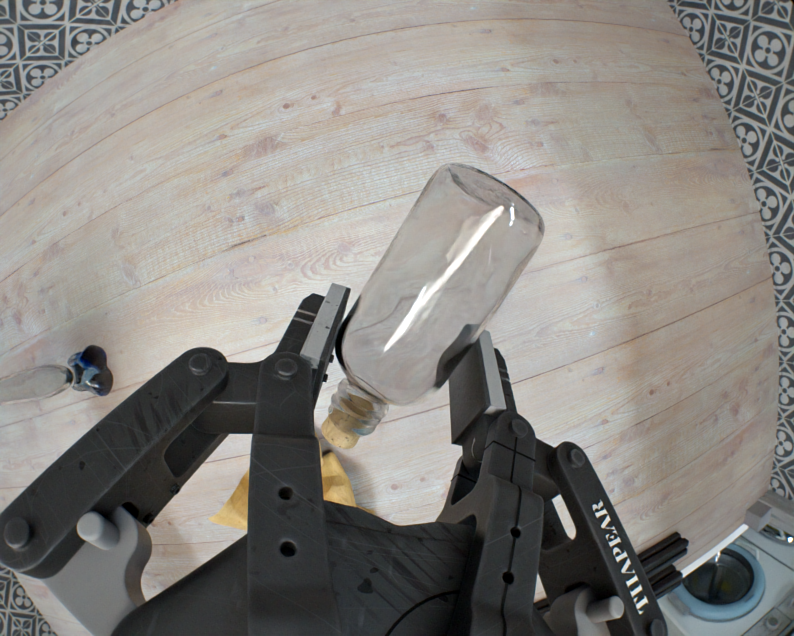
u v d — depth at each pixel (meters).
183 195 0.297
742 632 0.515
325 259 0.306
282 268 0.305
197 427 0.070
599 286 0.314
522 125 0.302
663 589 0.314
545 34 0.295
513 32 0.295
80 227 0.294
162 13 0.278
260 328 0.308
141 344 0.305
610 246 0.312
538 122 0.302
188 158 0.295
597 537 0.058
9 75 0.218
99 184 0.292
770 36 0.175
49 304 0.298
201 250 0.301
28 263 0.293
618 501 0.331
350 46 0.292
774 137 0.245
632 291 0.316
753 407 0.333
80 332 0.301
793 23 0.134
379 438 0.317
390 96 0.297
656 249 0.314
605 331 0.317
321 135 0.298
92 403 0.307
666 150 0.307
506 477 0.066
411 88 0.297
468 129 0.301
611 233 0.311
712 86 0.303
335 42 0.291
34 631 0.287
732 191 0.313
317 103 0.296
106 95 0.284
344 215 0.304
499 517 0.053
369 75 0.295
